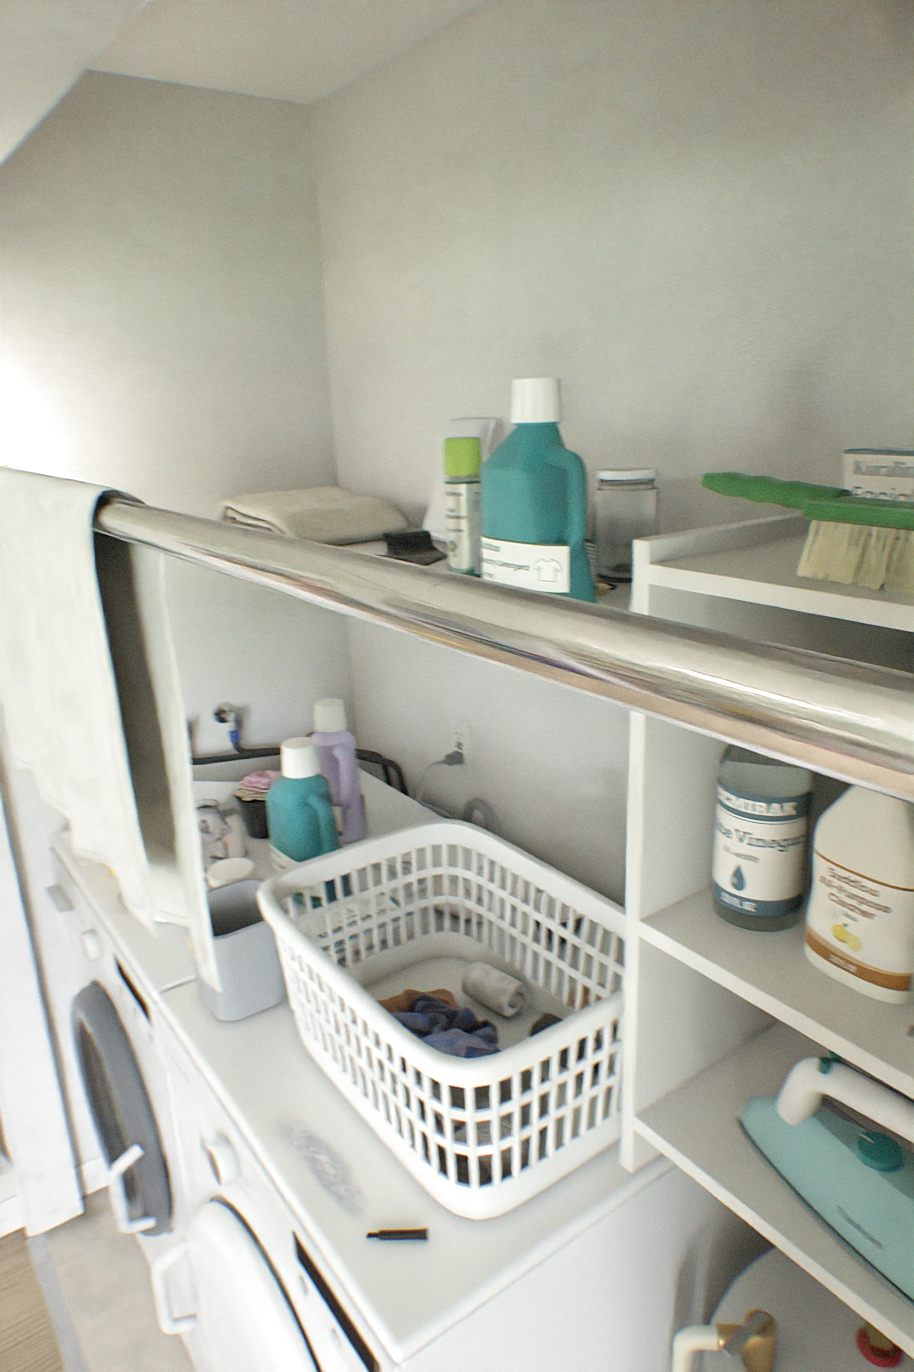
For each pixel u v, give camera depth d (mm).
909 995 774
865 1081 830
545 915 1263
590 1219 992
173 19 1519
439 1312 890
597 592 1242
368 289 1942
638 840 894
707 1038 1043
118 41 1601
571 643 239
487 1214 983
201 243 1914
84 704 717
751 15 1132
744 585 731
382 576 316
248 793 1855
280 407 2093
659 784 890
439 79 1624
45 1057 2048
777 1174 900
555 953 1254
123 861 695
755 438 1249
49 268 1762
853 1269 808
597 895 1178
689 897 956
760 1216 863
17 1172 2074
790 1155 885
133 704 735
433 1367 891
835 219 1098
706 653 207
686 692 209
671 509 1393
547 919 1260
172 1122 1488
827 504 705
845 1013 771
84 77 1725
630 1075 979
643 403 1396
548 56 1410
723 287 1242
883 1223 792
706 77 1199
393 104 1745
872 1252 800
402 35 1622
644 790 878
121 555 692
